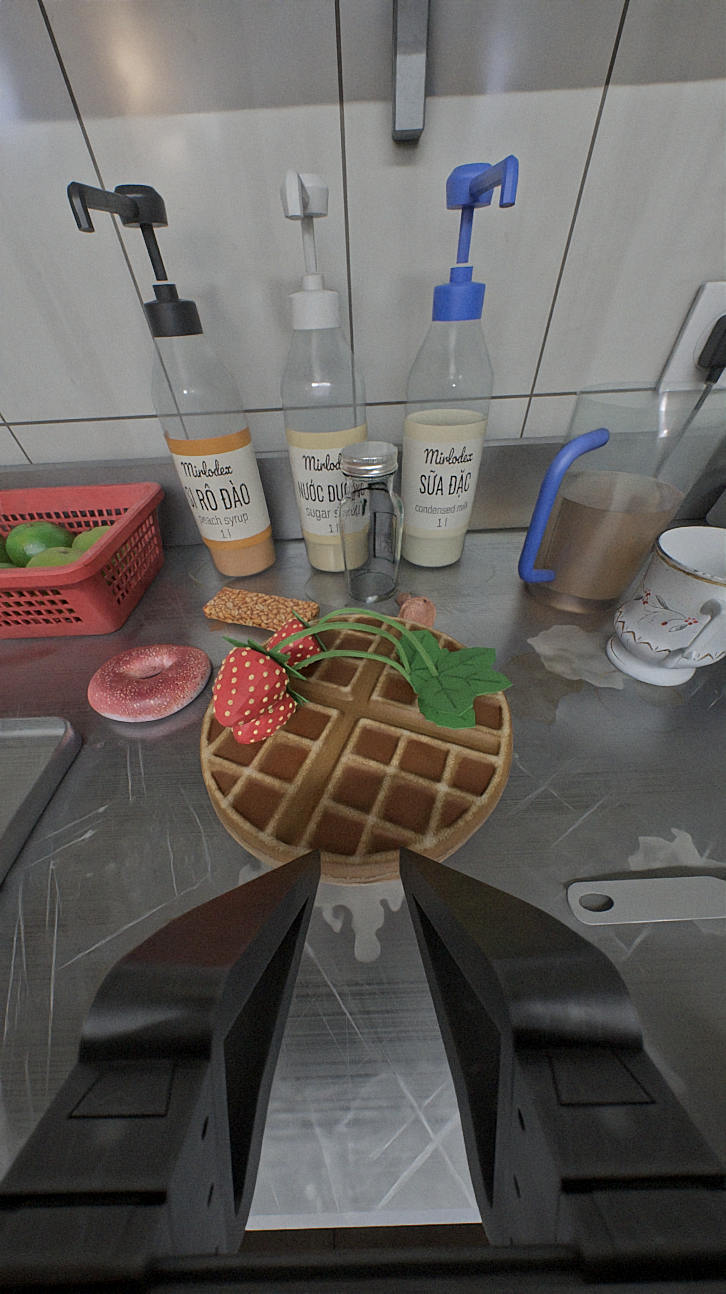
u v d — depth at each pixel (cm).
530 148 29.1
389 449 31.0
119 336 36.5
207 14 24.9
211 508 38.2
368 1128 14.9
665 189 30.8
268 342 37.1
